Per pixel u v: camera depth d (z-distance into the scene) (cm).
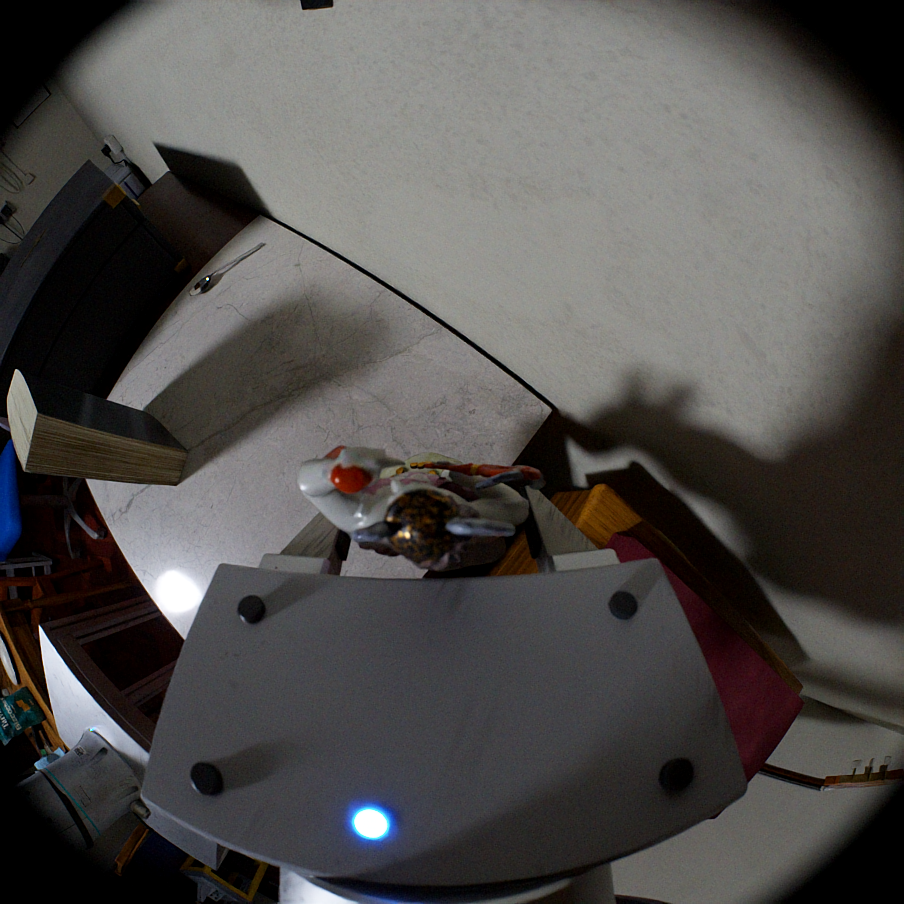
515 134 9.0
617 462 29.0
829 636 16.1
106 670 64.0
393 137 12.1
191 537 24.2
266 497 25.5
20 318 9.3
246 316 27.8
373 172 15.7
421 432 27.2
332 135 13.5
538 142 8.9
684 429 17.9
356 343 28.0
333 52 6.9
